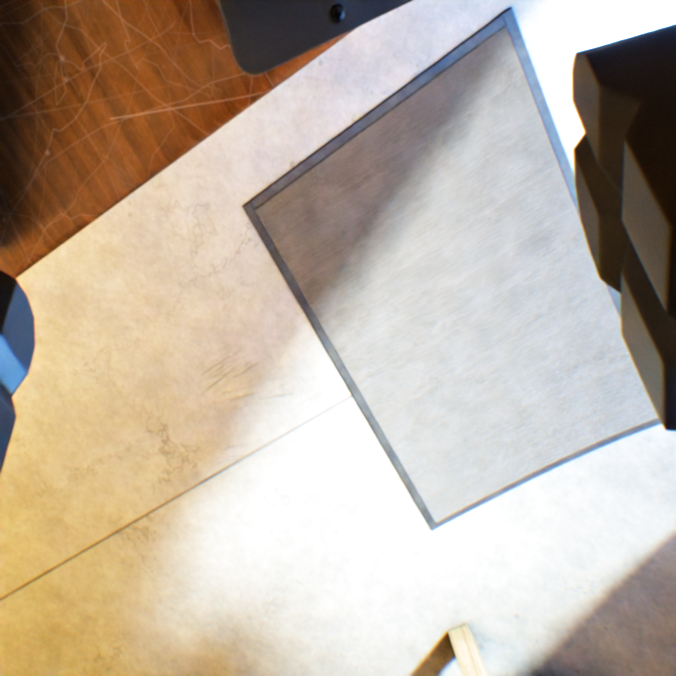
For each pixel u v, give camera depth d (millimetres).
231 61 209
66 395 1231
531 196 1064
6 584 1426
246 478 1306
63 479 1310
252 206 1076
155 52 208
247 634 1483
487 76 990
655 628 1427
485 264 1113
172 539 1372
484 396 1218
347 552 1383
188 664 1524
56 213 230
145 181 226
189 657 1515
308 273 1122
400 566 1397
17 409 1244
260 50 165
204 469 1298
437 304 1143
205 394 1228
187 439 1269
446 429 1249
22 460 1292
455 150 1035
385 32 971
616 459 1275
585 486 1303
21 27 206
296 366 1202
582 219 59
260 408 1240
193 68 210
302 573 1408
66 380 1218
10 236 234
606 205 52
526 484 1306
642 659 1461
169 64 210
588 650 1467
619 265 54
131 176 225
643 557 1362
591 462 1280
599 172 54
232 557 1391
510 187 1059
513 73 988
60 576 1416
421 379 1205
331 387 1220
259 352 1191
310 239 1097
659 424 1235
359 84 1001
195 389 1224
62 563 1400
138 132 219
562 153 1037
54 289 1143
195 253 1114
